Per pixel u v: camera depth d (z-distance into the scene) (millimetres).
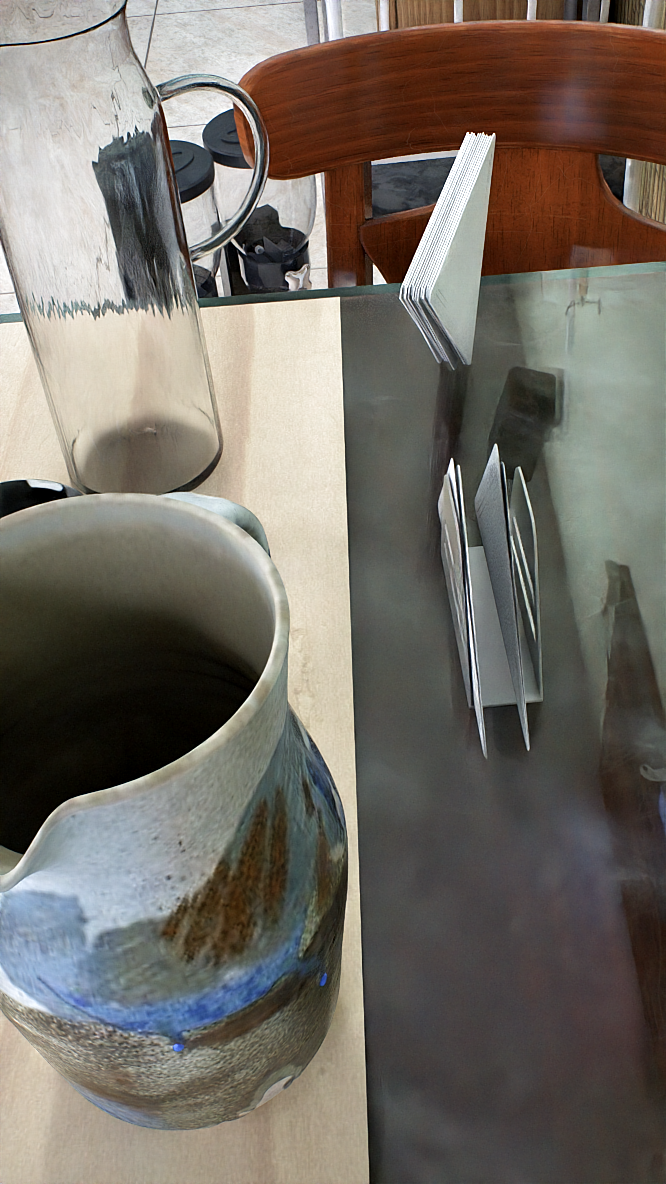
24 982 412
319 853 433
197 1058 438
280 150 1010
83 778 525
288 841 415
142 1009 409
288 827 414
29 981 410
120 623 459
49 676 471
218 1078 457
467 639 647
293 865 419
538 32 980
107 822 352
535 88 1003
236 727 358
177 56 3080
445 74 1005
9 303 2401
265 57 3039
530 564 633
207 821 375
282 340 881
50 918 388
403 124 1024
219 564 425
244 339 885
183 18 3229
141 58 3088
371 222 1075
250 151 1002
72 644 464
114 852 364
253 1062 462
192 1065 441
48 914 387
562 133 1016
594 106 997
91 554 440
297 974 439
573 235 1063
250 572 411
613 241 1053
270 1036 454
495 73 1002
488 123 1023
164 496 441
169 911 390
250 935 411
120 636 467
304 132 1010
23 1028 441
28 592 440
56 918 388
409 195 1614
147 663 484
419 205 1603
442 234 747
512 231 1075
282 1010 447
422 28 991
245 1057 454
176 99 2925
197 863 385
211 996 414
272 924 416
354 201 1062
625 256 1055
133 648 473
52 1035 427
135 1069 438
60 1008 413
